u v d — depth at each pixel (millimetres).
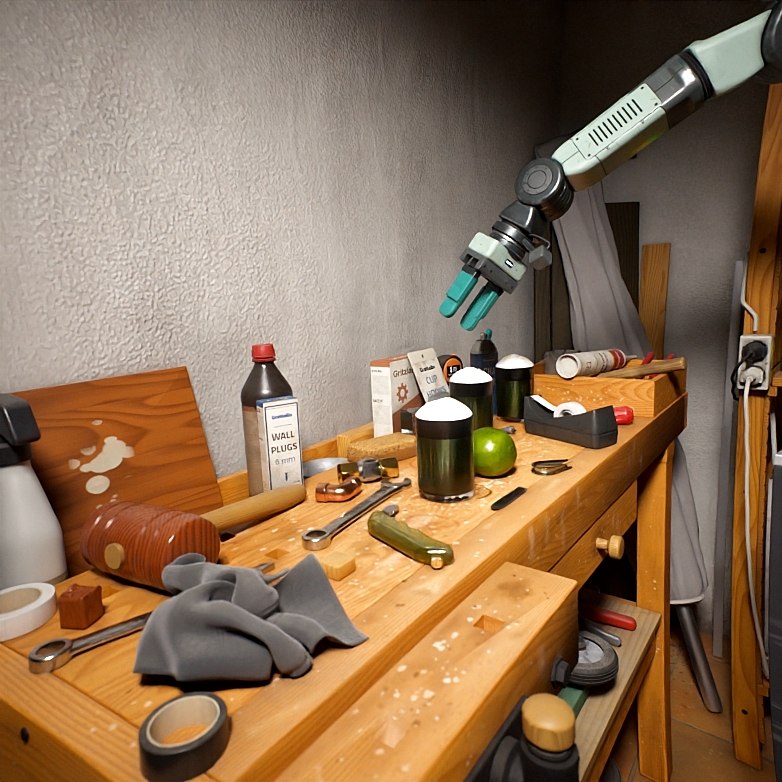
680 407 1345
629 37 1827
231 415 974
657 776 1421
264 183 999
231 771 369
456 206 1498
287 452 807
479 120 1559
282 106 1023
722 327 1804
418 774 359
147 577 559
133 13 811
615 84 1865
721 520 1807
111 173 794
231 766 372
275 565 622
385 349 1299
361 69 1173
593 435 971
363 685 458
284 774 364
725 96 1717
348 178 1167
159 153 847
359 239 1205
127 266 814
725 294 1786
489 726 427
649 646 1317
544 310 1859
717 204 1762
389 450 939
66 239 751
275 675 451
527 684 480
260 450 812
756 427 1338
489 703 425
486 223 1627
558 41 1909
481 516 722
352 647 479
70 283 757
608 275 1748
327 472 916
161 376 851
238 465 992
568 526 811
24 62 713
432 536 672
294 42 1036
